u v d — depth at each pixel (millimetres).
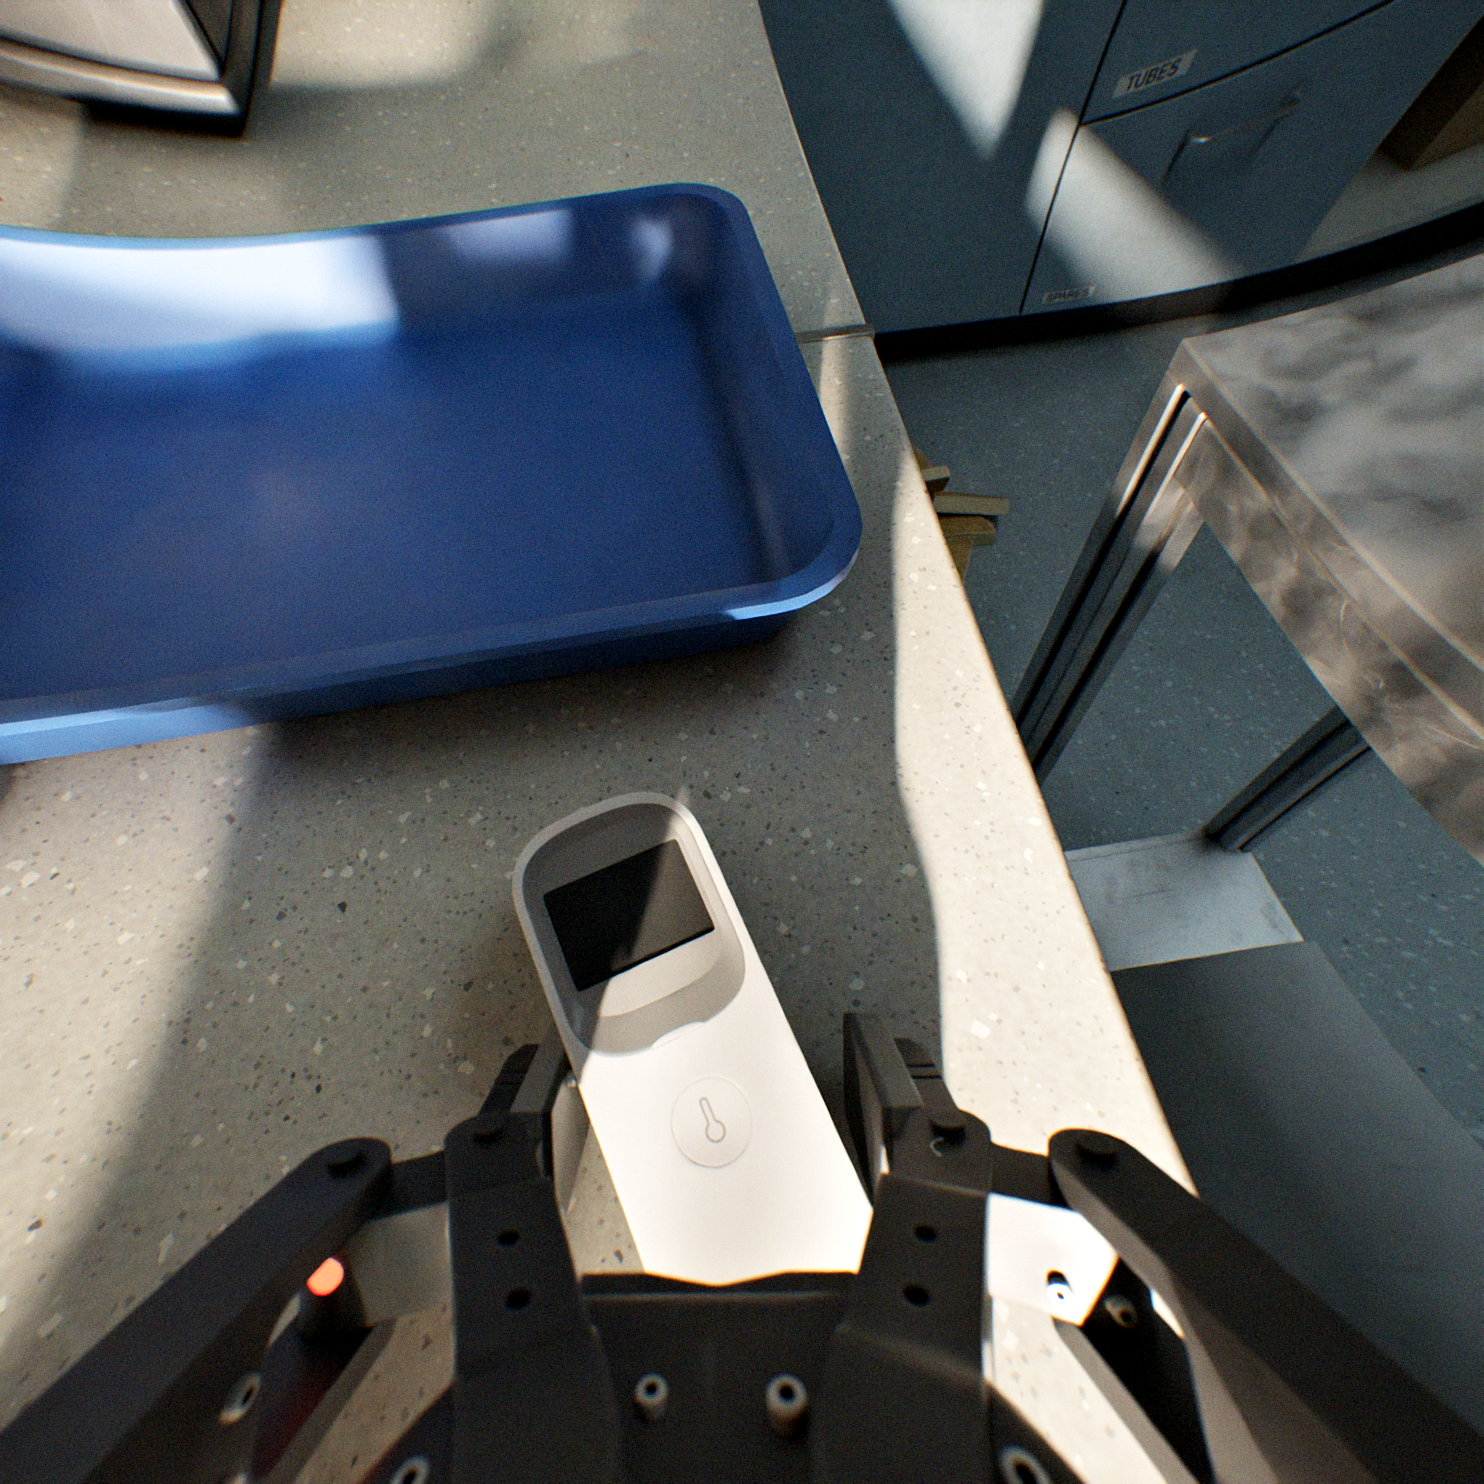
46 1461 80
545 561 252
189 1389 85
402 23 479
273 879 203
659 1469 71
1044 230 1507
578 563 251
